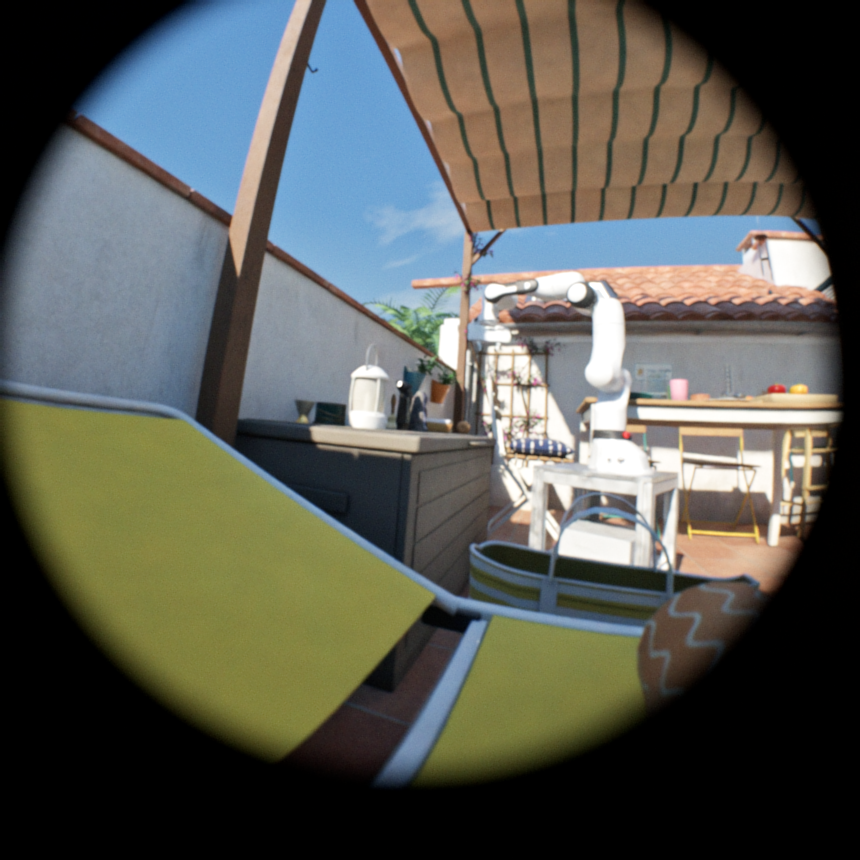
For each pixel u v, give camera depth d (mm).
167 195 802
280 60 1008
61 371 609
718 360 2657
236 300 862
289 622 316
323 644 305
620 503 2723
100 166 649
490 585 567
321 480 837
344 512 791
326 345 1424
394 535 754
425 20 1351
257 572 368
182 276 854
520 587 541
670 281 4080
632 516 480
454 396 3005
